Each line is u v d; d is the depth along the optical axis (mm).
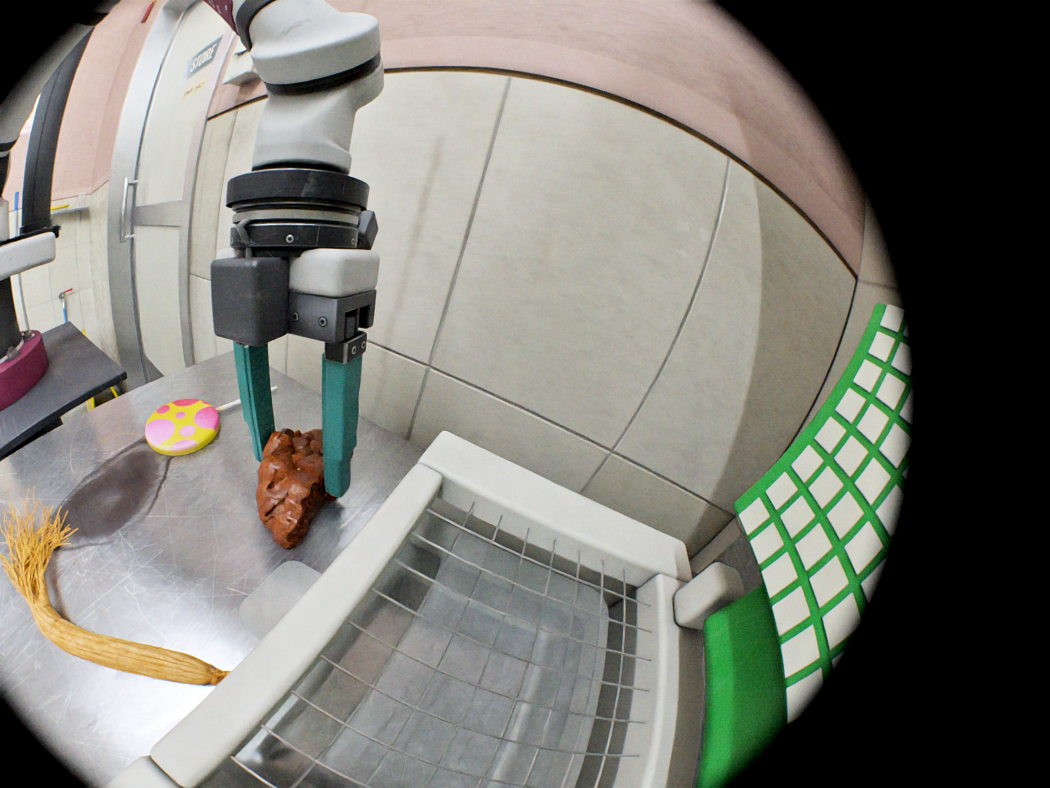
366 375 339
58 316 941
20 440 130
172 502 155
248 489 186
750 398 152
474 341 268
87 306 1120
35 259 137
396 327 298
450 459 130
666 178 132
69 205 701
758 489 53
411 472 119
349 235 120
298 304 121
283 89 80
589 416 242
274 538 158
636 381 210
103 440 167
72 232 809
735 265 127
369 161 236
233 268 99
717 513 196
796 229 72
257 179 86
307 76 72
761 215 93
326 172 92
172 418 205
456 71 161
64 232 758
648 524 243
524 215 203
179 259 438
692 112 86
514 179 193
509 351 256
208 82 248
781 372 126
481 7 107
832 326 71
